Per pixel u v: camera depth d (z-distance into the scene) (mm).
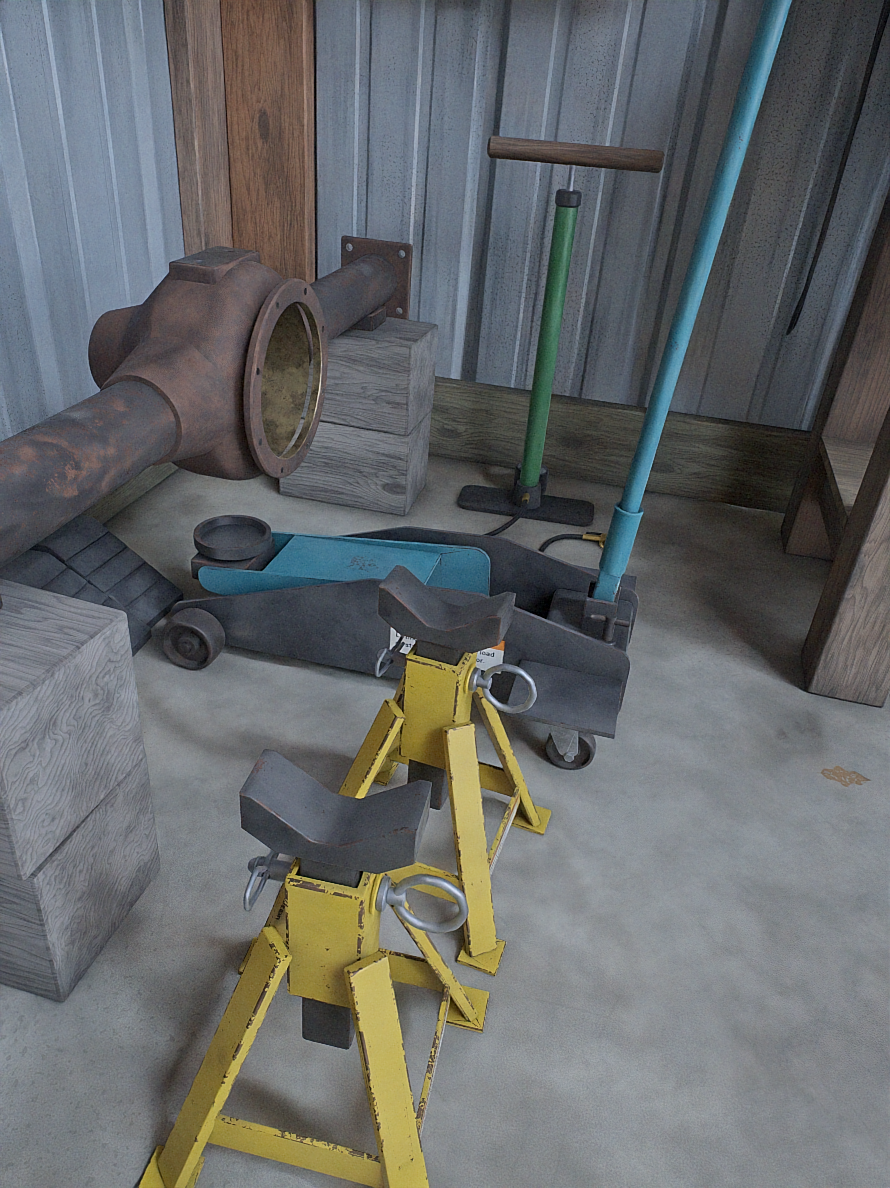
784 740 1010
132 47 1269
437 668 688
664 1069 668
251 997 528
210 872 794
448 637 675
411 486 1432
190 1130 560
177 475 1506
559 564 1042
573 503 1502
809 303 1393
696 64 1296
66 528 1123
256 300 875
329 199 1505
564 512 1469
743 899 810
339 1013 565
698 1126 635
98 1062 644
